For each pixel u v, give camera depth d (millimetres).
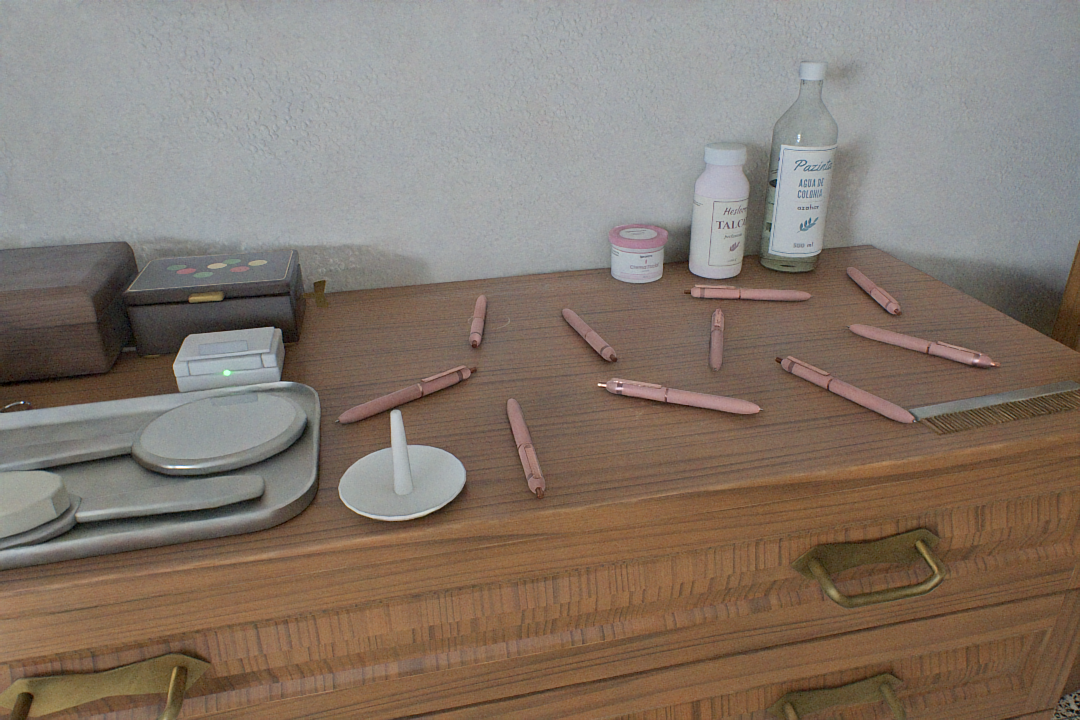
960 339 768
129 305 724
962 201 1053
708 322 812
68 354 695
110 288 731
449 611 571
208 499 527
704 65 898
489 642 598
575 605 592
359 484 550
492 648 599
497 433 622
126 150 806
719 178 878
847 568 636
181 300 731
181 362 671
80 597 480
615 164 926
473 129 873
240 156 832
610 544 572
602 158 919
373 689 583
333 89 824
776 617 645
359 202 880
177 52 778
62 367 699
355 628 558
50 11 741
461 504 539
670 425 630
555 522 535
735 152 865
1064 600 721
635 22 861
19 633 496
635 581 598
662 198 957
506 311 845
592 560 575
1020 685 767
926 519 645
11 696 513
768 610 640
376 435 621
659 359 736
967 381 690
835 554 626
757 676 672
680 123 922
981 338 769
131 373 724
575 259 967
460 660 592
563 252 959
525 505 538
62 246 780
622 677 638
